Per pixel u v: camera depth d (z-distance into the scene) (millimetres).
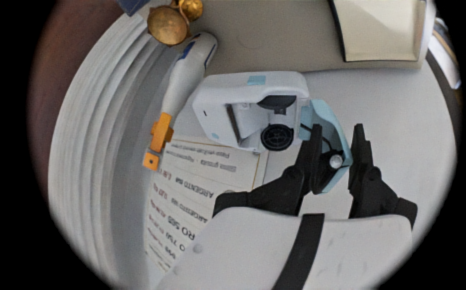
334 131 111
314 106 105
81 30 251
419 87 110
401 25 74
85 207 109
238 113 160
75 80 254
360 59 168
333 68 234
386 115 160
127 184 476
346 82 232
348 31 150
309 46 212
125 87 300
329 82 253
